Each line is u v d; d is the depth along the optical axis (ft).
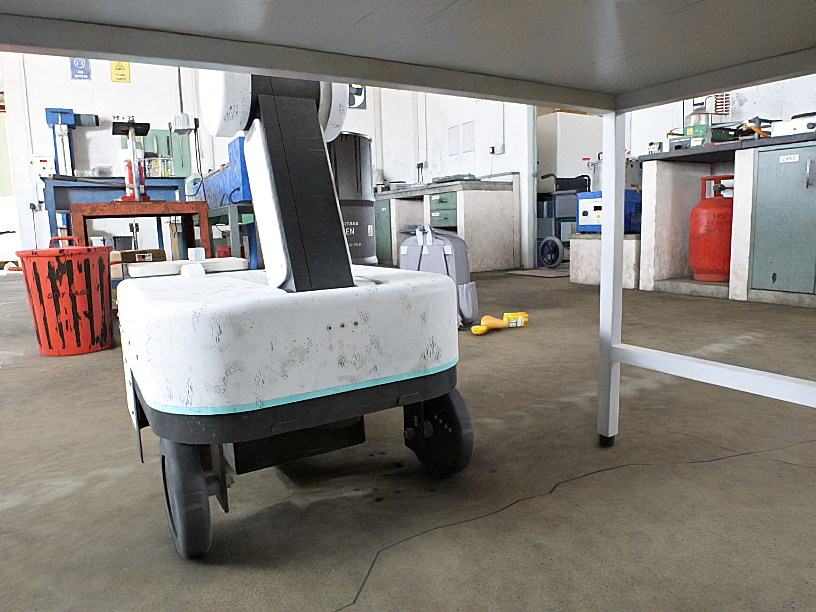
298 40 2.200
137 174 8.962
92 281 7.078
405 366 2.745
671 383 5.045
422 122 22.180
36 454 3.833
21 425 4.439
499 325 7.714
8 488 3.308
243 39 2.158
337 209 2.863
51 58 18.740
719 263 10.612
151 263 7.761
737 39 2.302
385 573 2.420
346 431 3.391
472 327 7.527
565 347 6.632
